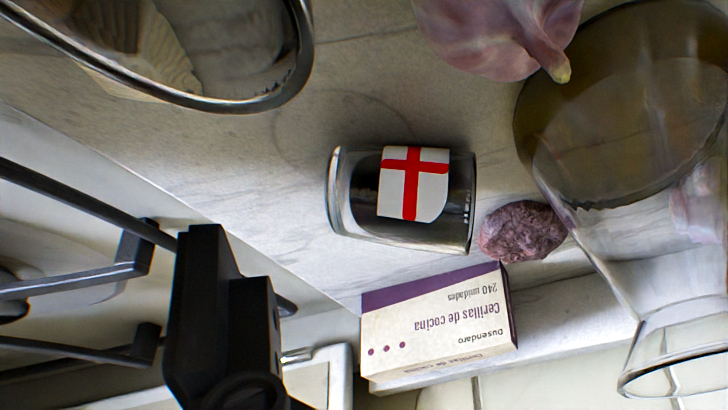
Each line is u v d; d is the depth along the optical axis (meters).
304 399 0.366
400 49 0.178
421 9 0.135
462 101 0.203
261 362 0.090
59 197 0.236
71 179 0.247
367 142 0.216
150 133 0.201
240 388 0.082
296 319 0.416
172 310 0.087
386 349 0.321
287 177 0.230
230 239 0.300
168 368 0.080
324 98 0.193
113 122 0.196
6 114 0.218
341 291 0.340
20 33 0.171
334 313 0.409
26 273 0.311
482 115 0.211
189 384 0.080
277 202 0.245
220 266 0.096
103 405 0.405
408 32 0.173
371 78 0.187
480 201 0.267
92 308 0.354
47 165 0.240
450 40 0.137
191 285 0.090
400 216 0.199
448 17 0.131
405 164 0.198
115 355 0.355
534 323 0.364
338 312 0.409
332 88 0.189
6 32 0.172
